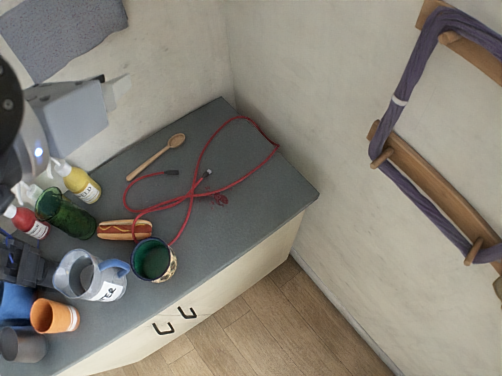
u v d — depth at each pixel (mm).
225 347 1134
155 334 718
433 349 581
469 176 281
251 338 1157
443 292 440
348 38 336
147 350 890
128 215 562
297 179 599
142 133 688
